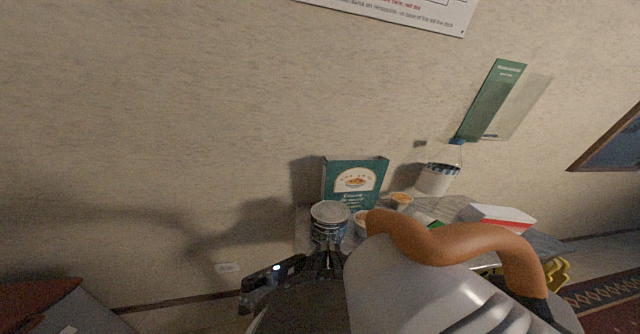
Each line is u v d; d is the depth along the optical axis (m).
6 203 0.348
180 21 0.249
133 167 0.356
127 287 0.583
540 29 0.356
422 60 0.345
